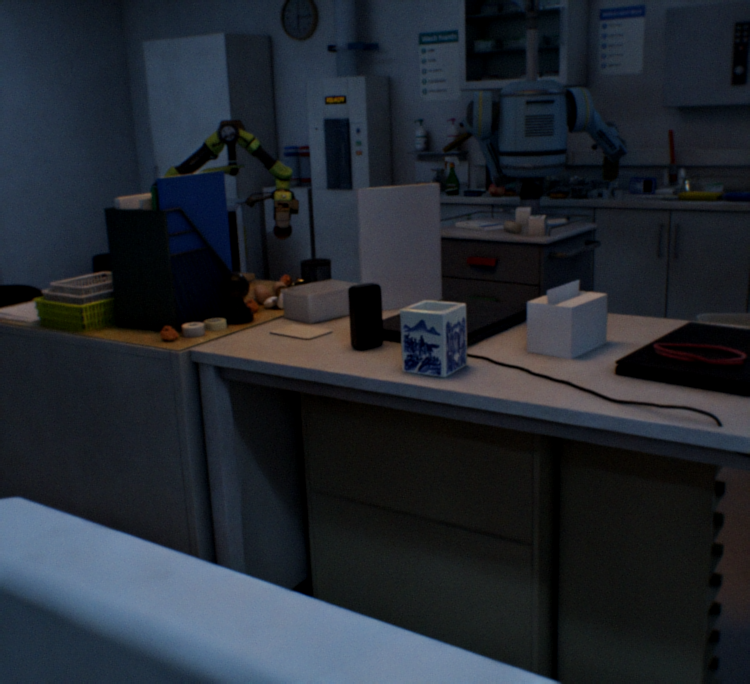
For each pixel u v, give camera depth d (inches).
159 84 251.34
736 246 172.09
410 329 69.27
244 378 78.90
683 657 77.96
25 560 6.26
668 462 74.48
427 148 230.83
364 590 92.58
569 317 71.40
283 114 253.79
